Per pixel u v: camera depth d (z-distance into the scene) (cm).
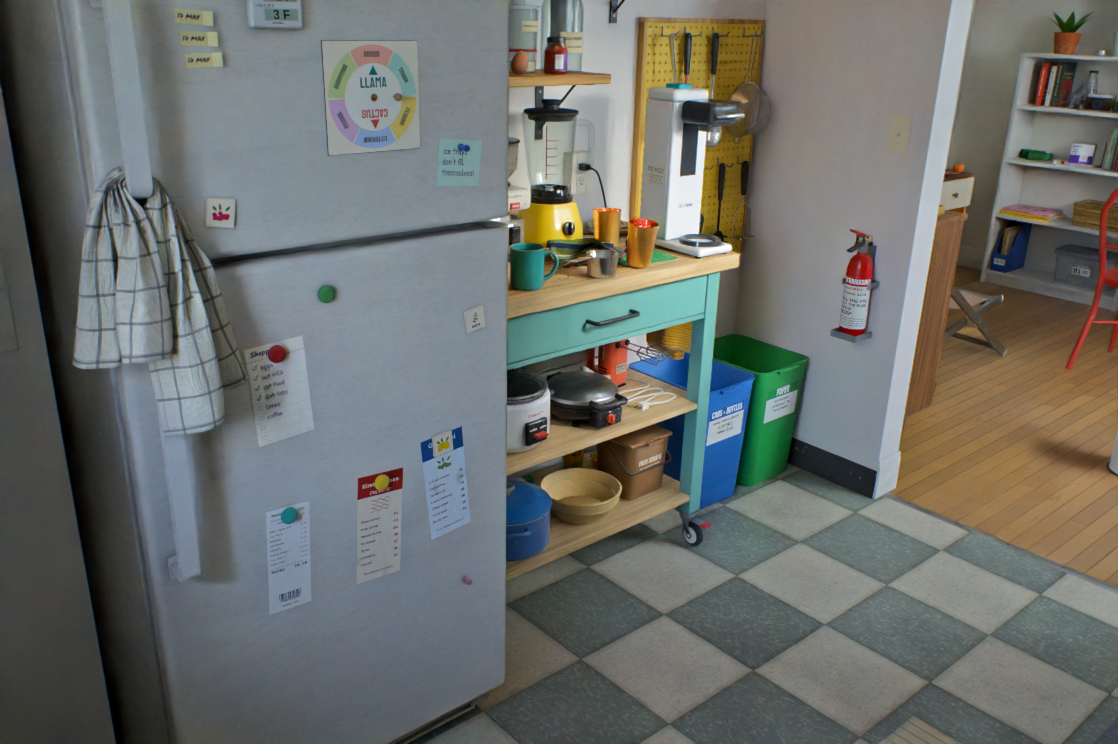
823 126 310.8
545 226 252.1
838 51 301.1
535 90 265.2
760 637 252.5
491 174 172.4
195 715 164.2
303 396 160.1
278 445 159.7
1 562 165.8
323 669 179.7
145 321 128.9
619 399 258.3
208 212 140.5
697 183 265.5
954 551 296.0
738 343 352.5
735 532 303.3
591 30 272.3
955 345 483.6
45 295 166.0
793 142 320.7
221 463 153.8
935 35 276.8
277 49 140.6
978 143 614.9
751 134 327.8
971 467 352.0
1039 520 315.9
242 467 156.5
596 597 267.8
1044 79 558.2
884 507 321.4
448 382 179.7
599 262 233.4
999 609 267.4
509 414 235.1
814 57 307.9
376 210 159.1
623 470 278.8
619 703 227.0
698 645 248.6
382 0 149.2
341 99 149.2
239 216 144.1
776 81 320.6
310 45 143.7
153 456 146.0
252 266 148.3
